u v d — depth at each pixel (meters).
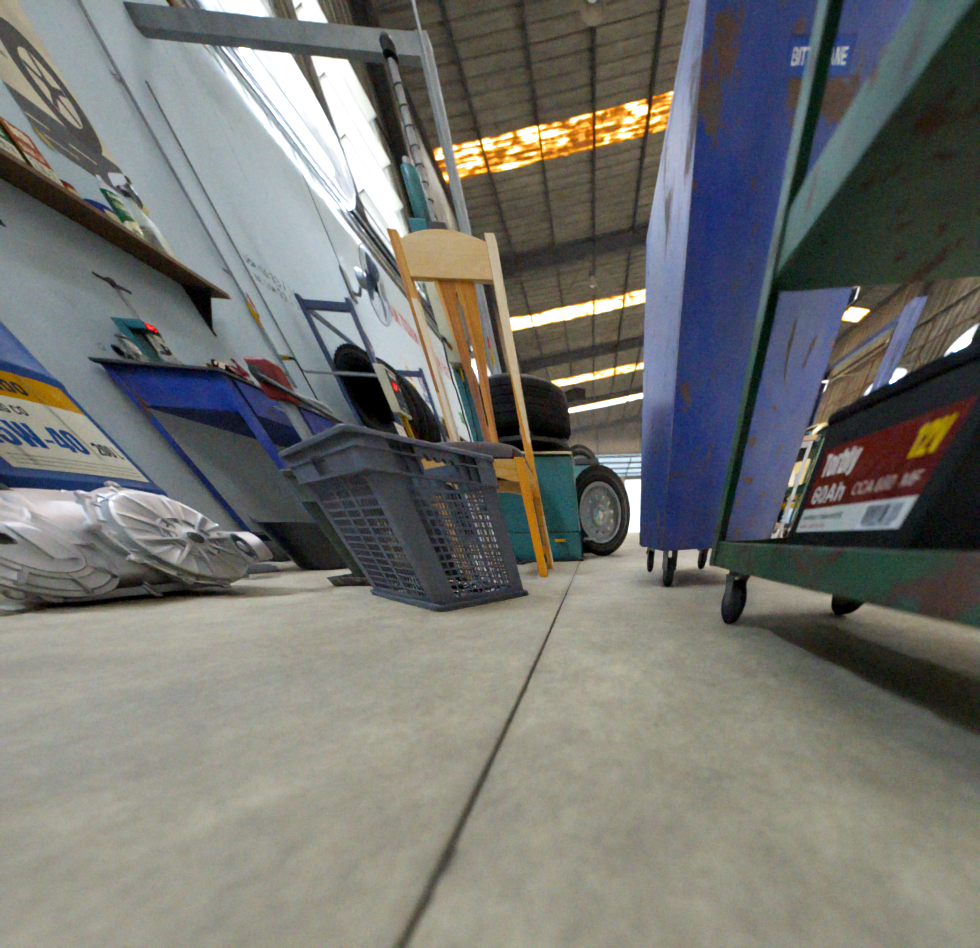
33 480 1.085
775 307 0.424
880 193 0.308
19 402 1.051
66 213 1.551
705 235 0.626
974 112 0.257
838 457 0.421
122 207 1.670
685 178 0.621
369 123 4.311
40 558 0.771
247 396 1.684
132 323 1.631
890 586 0.256
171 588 1.002
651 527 1.146
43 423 1.085
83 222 1.589
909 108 0.250
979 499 0.327
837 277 0.400
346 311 2.523
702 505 0.913
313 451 0.715
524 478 1.209
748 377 0.453
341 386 2.761
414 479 1.037
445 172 6.485
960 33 0.217
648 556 1.462
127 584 0.925
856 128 0.283
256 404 1.720
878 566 0.266
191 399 1.646
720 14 0.512
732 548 0.531
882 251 0.371
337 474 0.708
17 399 1.048
